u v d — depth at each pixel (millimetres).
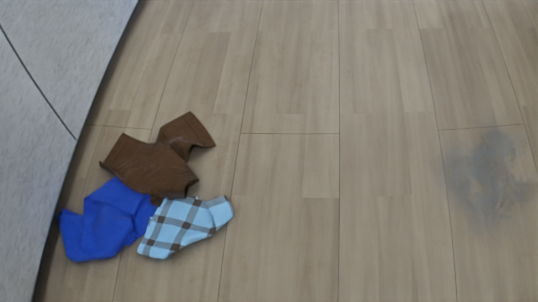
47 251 622
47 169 630
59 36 702
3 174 504
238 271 619
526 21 998
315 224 678
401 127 809
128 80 940
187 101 888
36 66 626
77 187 733
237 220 689
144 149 795
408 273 598
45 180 618
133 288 588
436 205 683
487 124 793
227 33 1033
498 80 870
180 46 1011
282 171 758
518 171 707
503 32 975
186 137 815
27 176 567
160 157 765
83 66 790
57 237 647
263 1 1111
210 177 754
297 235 665
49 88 664
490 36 968
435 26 1005
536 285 539
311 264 625
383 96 867
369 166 753
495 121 795
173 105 881
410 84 884
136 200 703
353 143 792
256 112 858
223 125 839
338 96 875
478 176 712
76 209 696
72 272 597
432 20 1020
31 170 582
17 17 572
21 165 556
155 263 626
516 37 960
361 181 732
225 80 925
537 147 738
